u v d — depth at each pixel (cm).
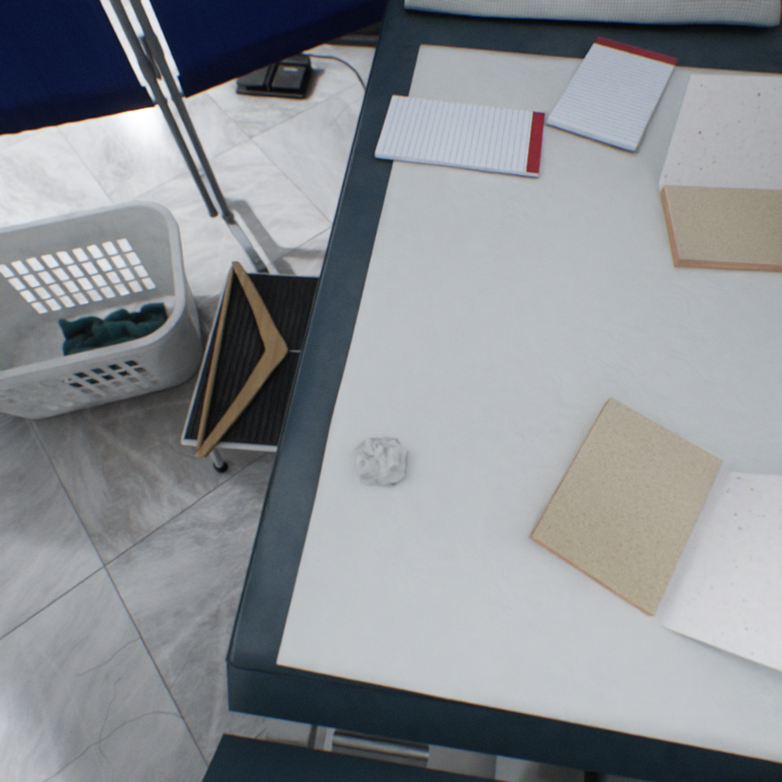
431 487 43.7
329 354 49.9
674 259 53.4
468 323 50.9
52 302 136.0
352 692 40.8
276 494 44.9
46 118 99.5
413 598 40.4
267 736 43.6
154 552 108.5
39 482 115.3
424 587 40.7
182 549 108.7
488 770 75.2
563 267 53.6
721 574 38.8
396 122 62.6
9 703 97.3
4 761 93.4
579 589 40.5
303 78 170.5
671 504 42.0
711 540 41.2
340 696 41.1
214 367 100.0
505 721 40.1
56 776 92.3
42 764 93.1
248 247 128.5
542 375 48.4
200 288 137.0
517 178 59.2
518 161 59.3
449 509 43.2
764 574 36.6
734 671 37.9
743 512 40.8
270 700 42.2
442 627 39.5
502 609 40.0
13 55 89.8
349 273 54.0
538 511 43.1
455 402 47.2
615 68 66.2
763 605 35.3
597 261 53.9
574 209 57.0
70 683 98.5
